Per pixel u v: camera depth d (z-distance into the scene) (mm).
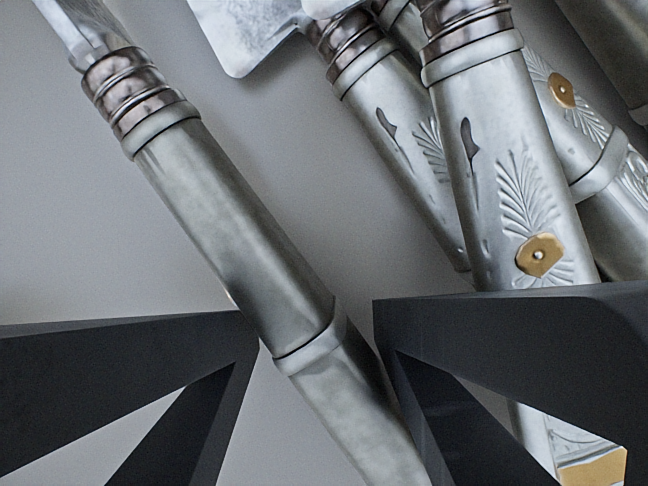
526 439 81
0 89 103
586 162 79
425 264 105
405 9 81
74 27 71
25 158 105
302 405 109
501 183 70
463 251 90
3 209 106
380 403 82
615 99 99
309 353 79
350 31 86
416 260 105
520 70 67
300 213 104
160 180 77
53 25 71
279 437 110
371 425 82
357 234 104
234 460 112
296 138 102
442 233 91
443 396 73
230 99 102
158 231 106
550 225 70
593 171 79
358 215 104
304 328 79
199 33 100
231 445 111
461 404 71
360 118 91
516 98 67
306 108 102
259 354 108
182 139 76
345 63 87
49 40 102
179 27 100
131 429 112
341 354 81
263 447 111
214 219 77
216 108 102
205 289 107
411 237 104
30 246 107
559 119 79
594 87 99
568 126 80
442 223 90
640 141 100
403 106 87
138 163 78
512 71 66
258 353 108
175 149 75
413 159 88
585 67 99
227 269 78
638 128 100
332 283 106
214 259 79
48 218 106
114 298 108
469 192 72
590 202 82
